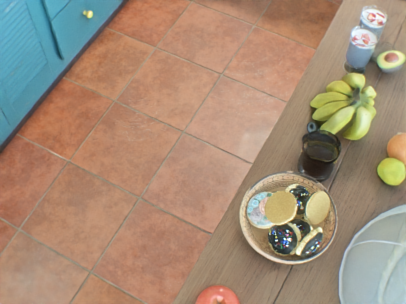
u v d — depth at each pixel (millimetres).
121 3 2489
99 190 2031
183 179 2050
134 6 2524
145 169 2074
